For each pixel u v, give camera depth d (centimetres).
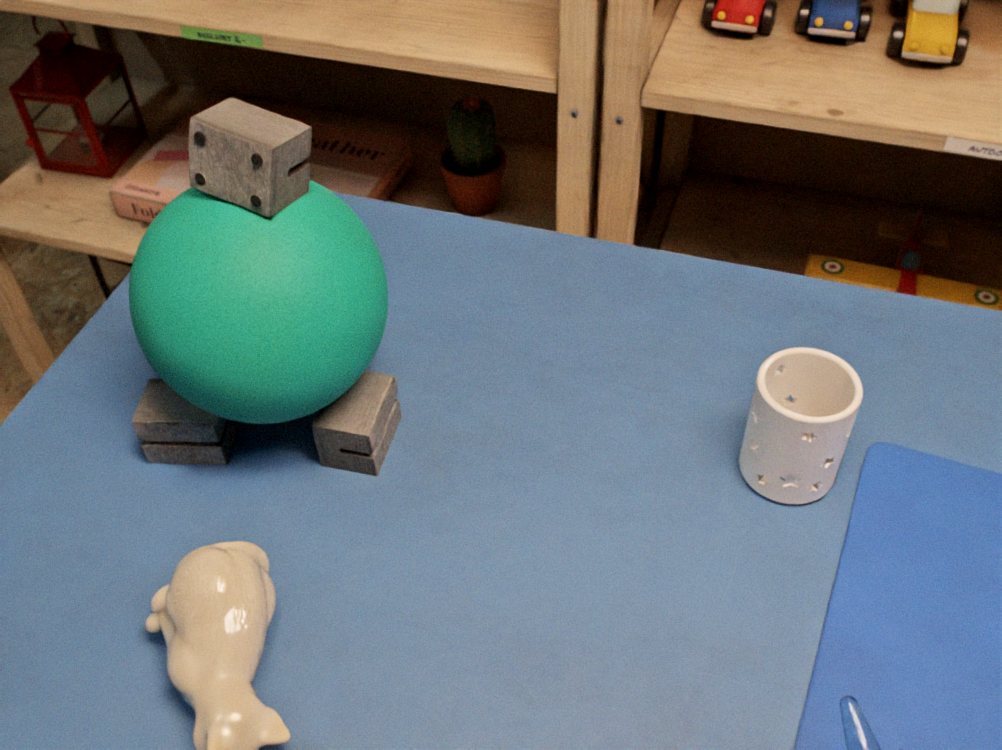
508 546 74.5
